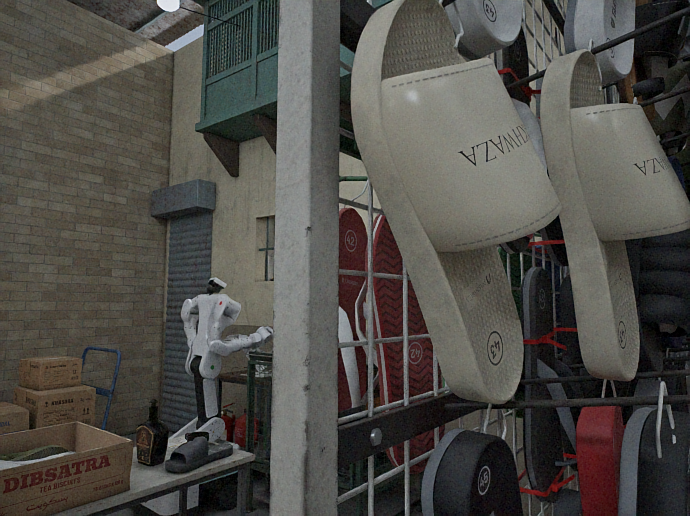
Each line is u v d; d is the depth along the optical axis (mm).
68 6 4672
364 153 291
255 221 4446
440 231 288
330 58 307
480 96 277
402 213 298
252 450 3140
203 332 3284
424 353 486
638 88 602
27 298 4244
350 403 533
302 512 266
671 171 377
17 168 4243
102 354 4730
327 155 299
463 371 329
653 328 544
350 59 3339
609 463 421
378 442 322
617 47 482
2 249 4117
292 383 278
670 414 321
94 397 3435
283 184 297
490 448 358
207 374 3193
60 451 1566
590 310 408
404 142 271
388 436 337
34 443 1618
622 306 435
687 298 479
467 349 319
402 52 296
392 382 456
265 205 4378
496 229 274
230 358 4503
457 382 338
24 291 4229
